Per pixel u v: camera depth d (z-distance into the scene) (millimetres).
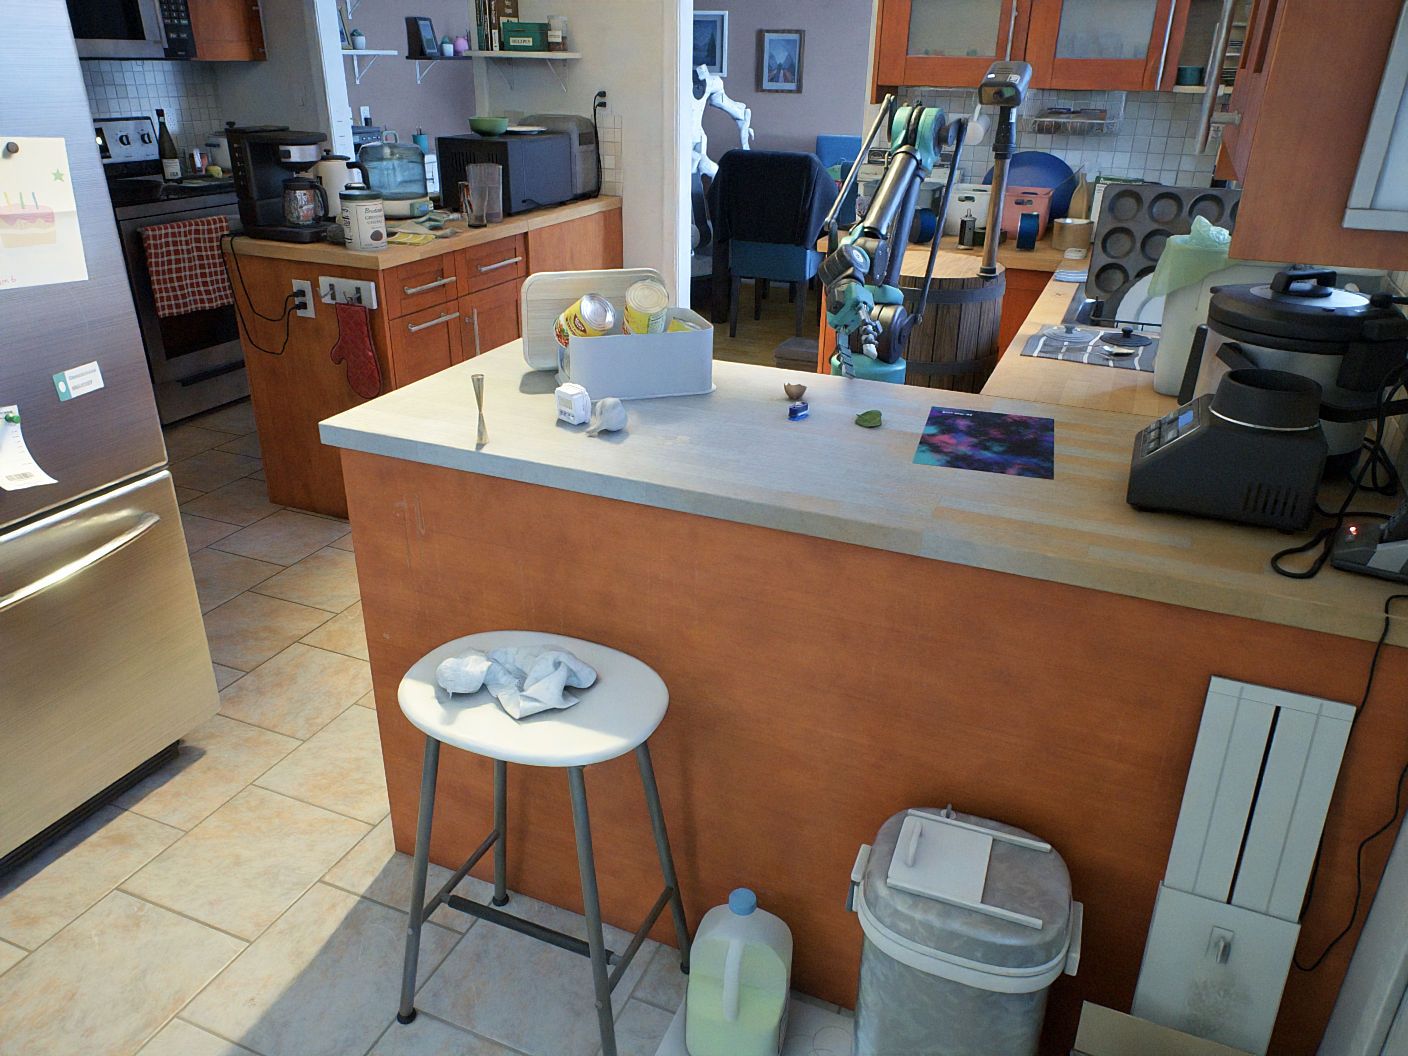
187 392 4371
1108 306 2588
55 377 1876
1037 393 1948
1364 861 1326
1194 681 1322
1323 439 1326
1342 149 941
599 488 1559
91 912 1964
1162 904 1392
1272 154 962
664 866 1737
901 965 1367
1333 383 1492
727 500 1479
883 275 2117
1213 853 1355
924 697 1487
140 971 1841
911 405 1871
